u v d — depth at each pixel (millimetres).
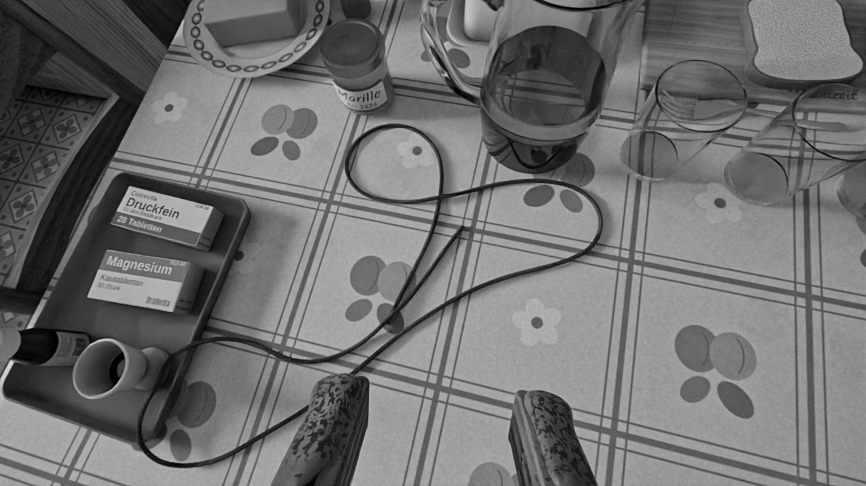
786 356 372
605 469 357
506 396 381
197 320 423
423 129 474
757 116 445
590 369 382
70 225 639
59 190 619
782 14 452
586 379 380
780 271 395
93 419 395
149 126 506
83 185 649
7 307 556
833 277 389
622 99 465
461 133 468
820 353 371
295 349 409
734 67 452
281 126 491
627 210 425
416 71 499
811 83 426
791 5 455
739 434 357
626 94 466
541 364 387
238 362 410
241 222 432
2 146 1454
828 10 449
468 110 477
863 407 355
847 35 438
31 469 390
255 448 384
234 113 502
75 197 641
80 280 445
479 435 373
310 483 76
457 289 415
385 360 399
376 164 465
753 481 345
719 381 370
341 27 421
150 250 452
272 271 436
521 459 91
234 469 379
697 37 468
